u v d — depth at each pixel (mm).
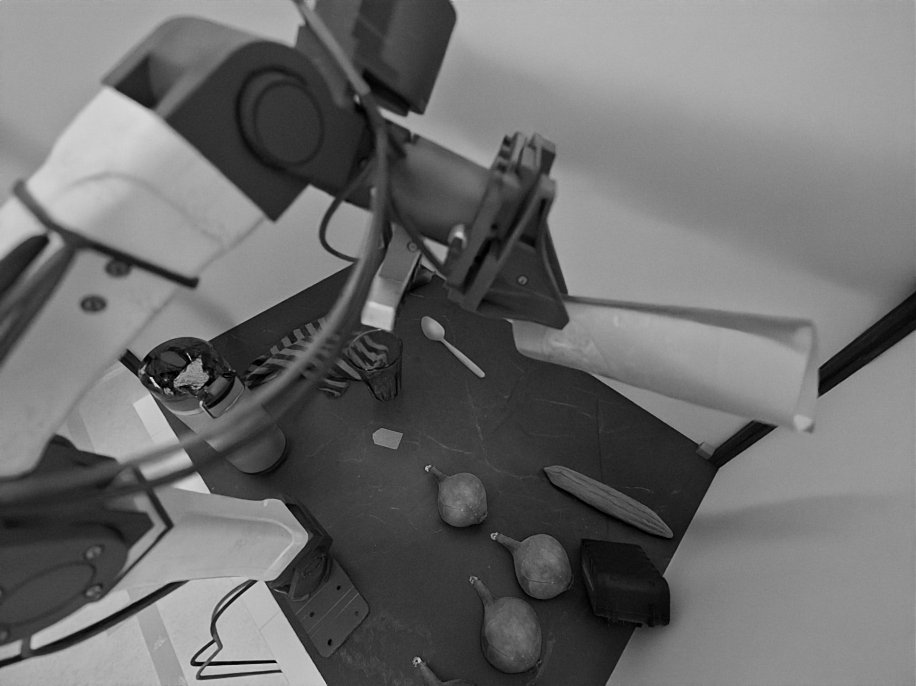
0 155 447
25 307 127
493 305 277
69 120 471
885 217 336
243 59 142
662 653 367
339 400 682
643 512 532
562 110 483
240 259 726
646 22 376
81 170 137
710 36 350
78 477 115
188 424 455
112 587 224
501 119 553
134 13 462
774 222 394
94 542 187
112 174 136
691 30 356
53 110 458
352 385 703
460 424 653
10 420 151
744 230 416
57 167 143
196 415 437
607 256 556
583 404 683
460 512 502
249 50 142
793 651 226
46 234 128
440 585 499
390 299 278
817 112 329
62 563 179
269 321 807
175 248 163
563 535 541
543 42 454
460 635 466
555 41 444
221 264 705
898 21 276
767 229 401
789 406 199
